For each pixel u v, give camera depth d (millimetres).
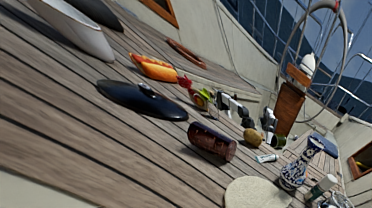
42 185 196
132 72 454
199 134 298
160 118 359
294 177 349
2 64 286
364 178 590
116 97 327
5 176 194
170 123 369
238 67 1468
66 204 189
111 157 240
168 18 922
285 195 349
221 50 1246
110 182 214
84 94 311
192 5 1001
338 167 874
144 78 462
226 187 303
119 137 273
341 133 1706
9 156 202
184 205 231
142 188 223
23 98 258
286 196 348
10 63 293
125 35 607
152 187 230
